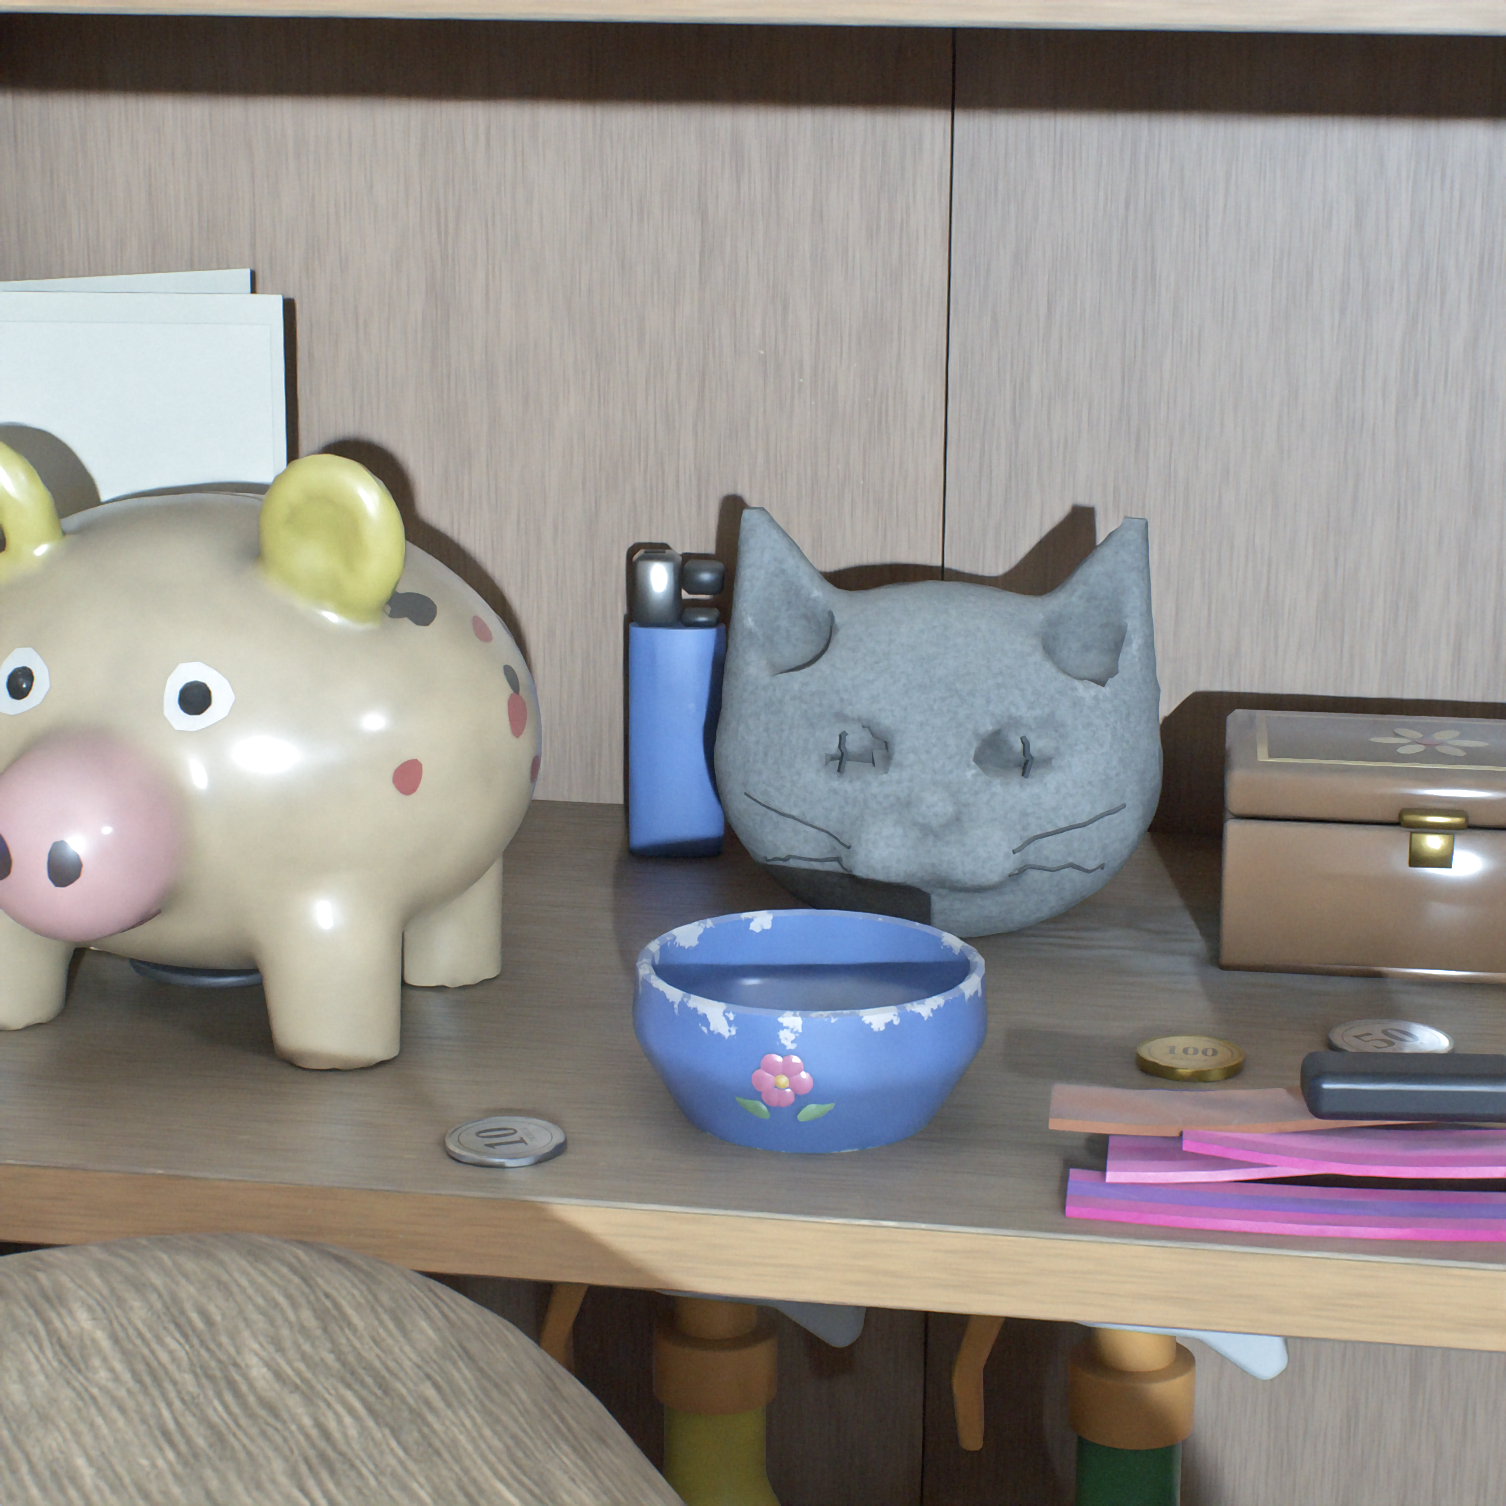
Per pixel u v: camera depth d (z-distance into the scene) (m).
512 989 0.803
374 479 0.723
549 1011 0.788
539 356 0.936
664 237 0.922
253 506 0.764
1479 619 0.911
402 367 0.943
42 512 0.751
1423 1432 0.968
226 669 0.727
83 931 0.715
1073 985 0.809
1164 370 0.909
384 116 0.927
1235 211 0.896
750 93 0.909
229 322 0.857
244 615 0.733
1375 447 0.905
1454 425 0.900
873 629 0.821
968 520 0.927
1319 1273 0.656
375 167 0.931
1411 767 0.808
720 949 0.748
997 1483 0.993
